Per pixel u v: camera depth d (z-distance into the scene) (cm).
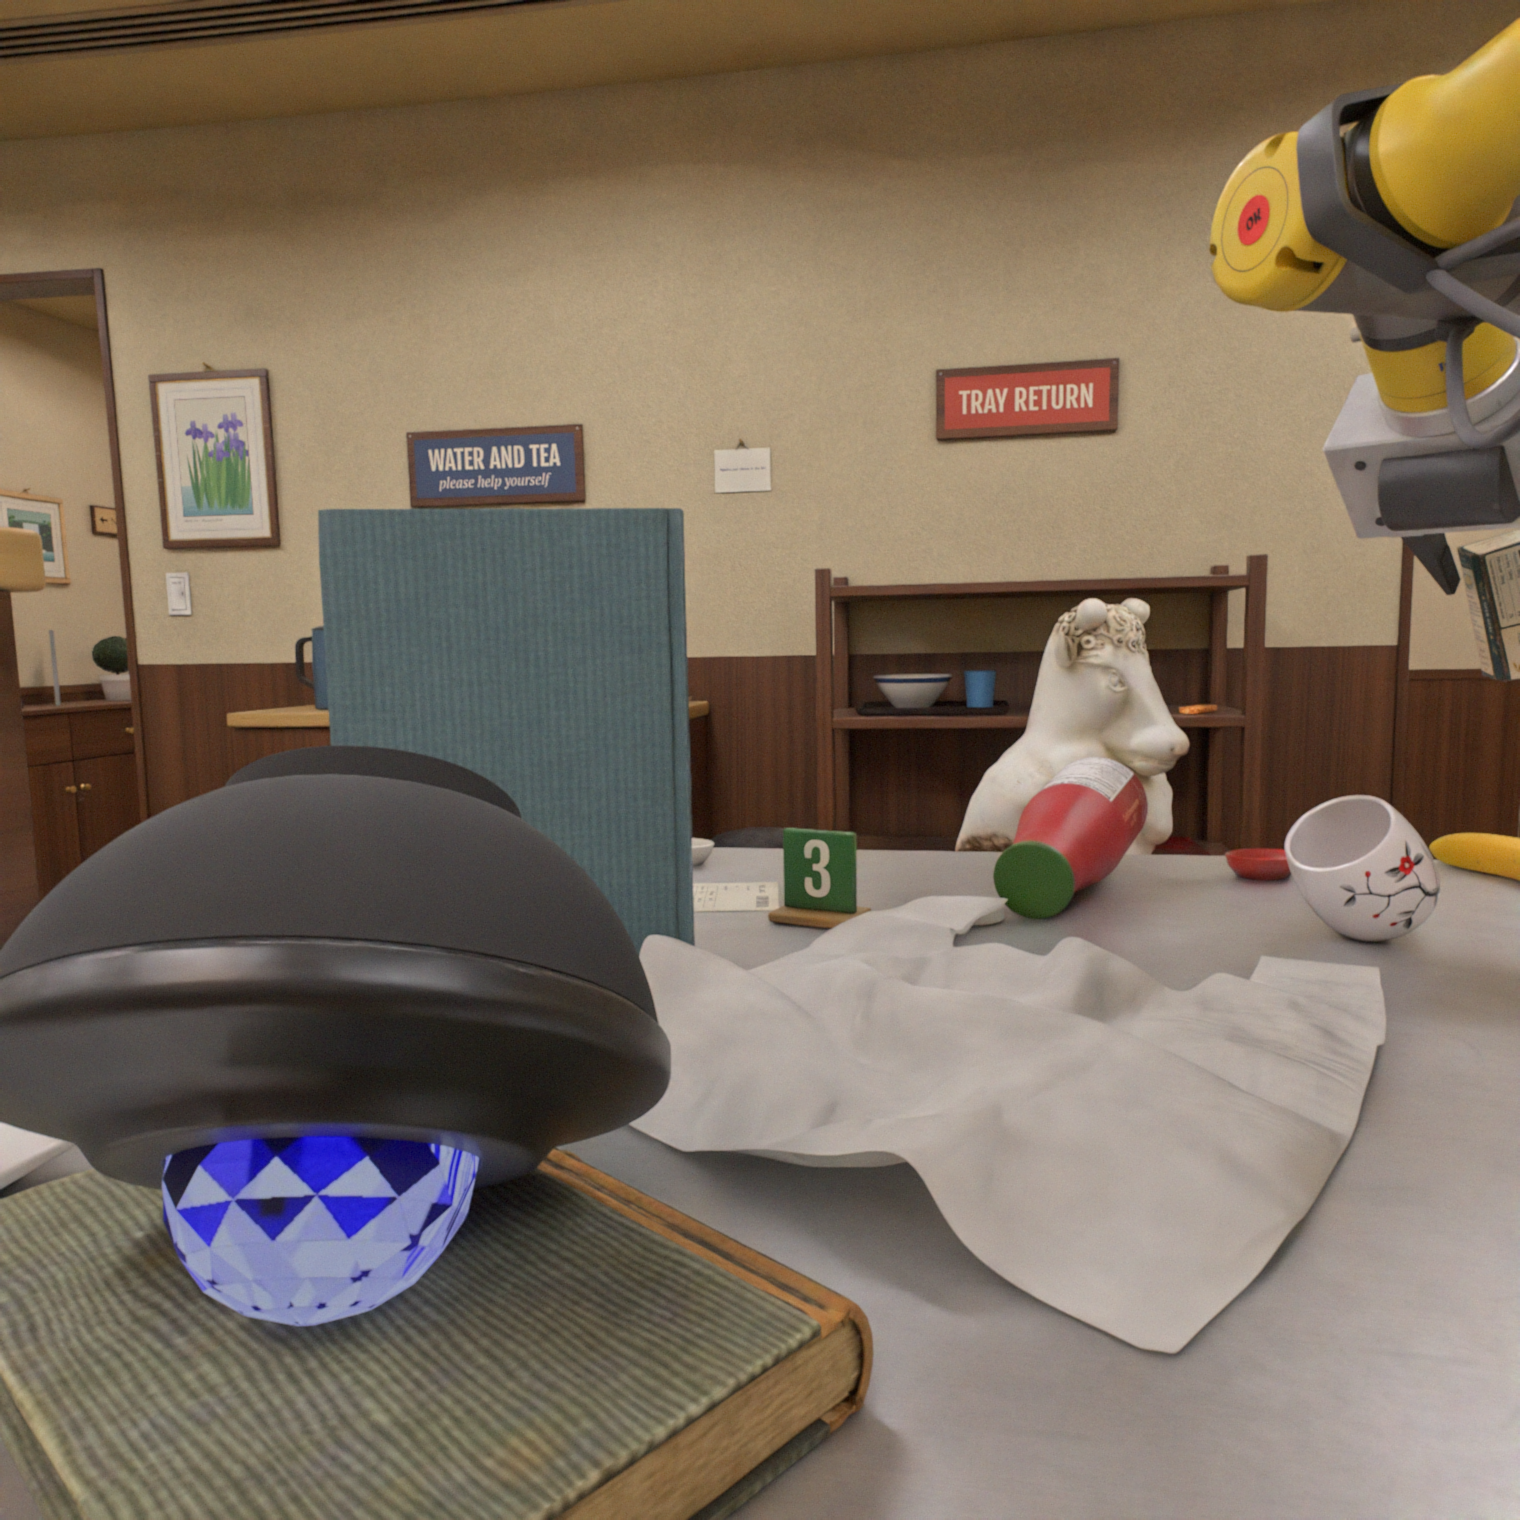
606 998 25.7
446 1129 25.1
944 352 283.6
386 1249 25.5
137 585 329.8
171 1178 25.7
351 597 57.5
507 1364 25.7
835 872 75.8
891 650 293.9
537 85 290.6
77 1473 22.8
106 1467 23.0
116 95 295.2
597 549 58.5
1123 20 266.1
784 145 285.0
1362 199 42.4
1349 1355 30.4
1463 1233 36.4
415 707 58.4
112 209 318.3
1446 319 49.1
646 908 60.7
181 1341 26.9
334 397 313.1
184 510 323.2
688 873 61.0
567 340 300.0
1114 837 81.9
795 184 285.5
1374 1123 44.4
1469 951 67.6
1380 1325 31.7
